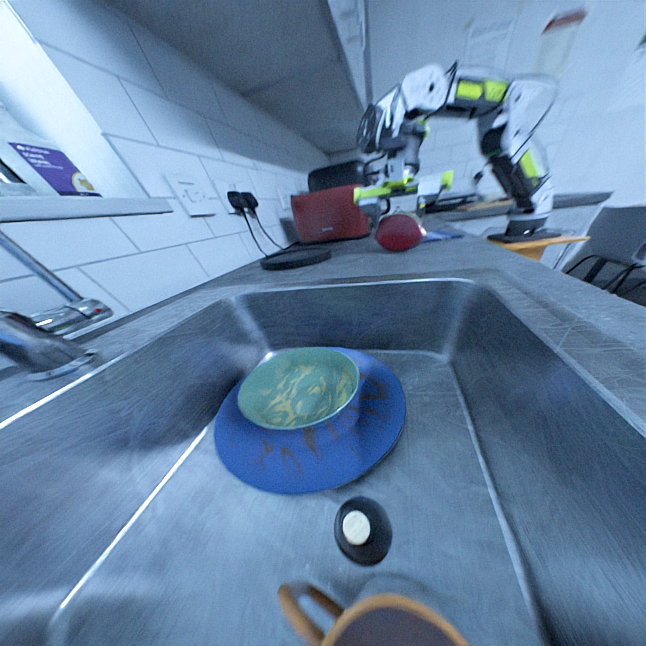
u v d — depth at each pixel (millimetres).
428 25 971
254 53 460
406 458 223
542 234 636
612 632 93
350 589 152
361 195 442
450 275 279
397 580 132
